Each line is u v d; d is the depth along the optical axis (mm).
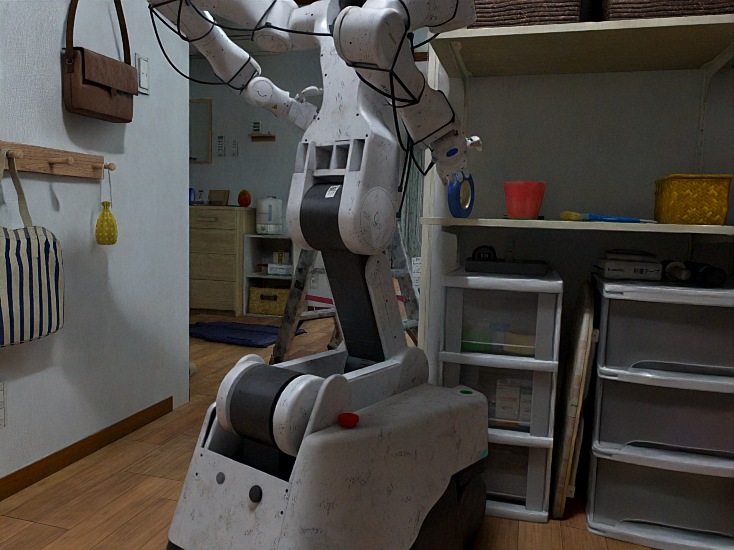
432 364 1970
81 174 1729
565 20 1418
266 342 3438
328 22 1287
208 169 4782
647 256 1567
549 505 1602
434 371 1970
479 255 1753
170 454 1863
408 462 1133
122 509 1511
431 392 1340
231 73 1538
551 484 1683
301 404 1076
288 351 2883
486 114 1850
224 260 4322
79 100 1637
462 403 1278
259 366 1181
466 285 1498
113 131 1875
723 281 1439
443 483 1205
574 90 1773
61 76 1657
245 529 1064
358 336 1377
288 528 1014
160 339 2181
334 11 1300
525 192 1496
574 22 1412
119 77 1754
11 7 1489
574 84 1771
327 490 1036
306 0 4408
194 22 1397
